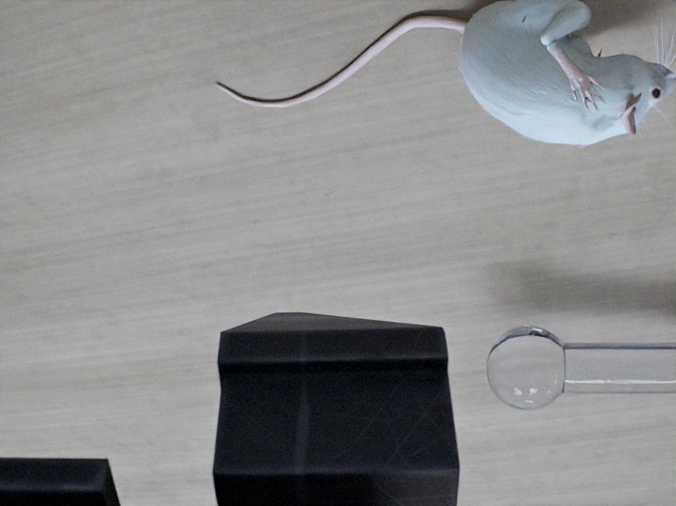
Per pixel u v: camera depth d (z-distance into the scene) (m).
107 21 0.273
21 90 0.294
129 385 0.382
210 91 0.284
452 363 0.346
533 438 0.367
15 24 0.278
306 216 0.311
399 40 0.264
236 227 0.318
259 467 0.100
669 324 0.318
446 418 0.104
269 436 0.103
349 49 0.268
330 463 0.100
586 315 0.321
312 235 0.316
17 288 0.354
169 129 0.296
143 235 0.327
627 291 0.311
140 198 0.316
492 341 0.335
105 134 0.301
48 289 0.352
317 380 0.109
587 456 0.370
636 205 0.288
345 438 0.102
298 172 0.300
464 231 0.305
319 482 0.100
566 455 0.371
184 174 0.307
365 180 0.298
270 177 0.302
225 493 0.101
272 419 0.105
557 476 0.381
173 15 0.269
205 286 0.338
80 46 0.280
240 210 0.313
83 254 0.337
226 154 0.299
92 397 0.391
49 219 0.328
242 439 0.103
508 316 0.327
